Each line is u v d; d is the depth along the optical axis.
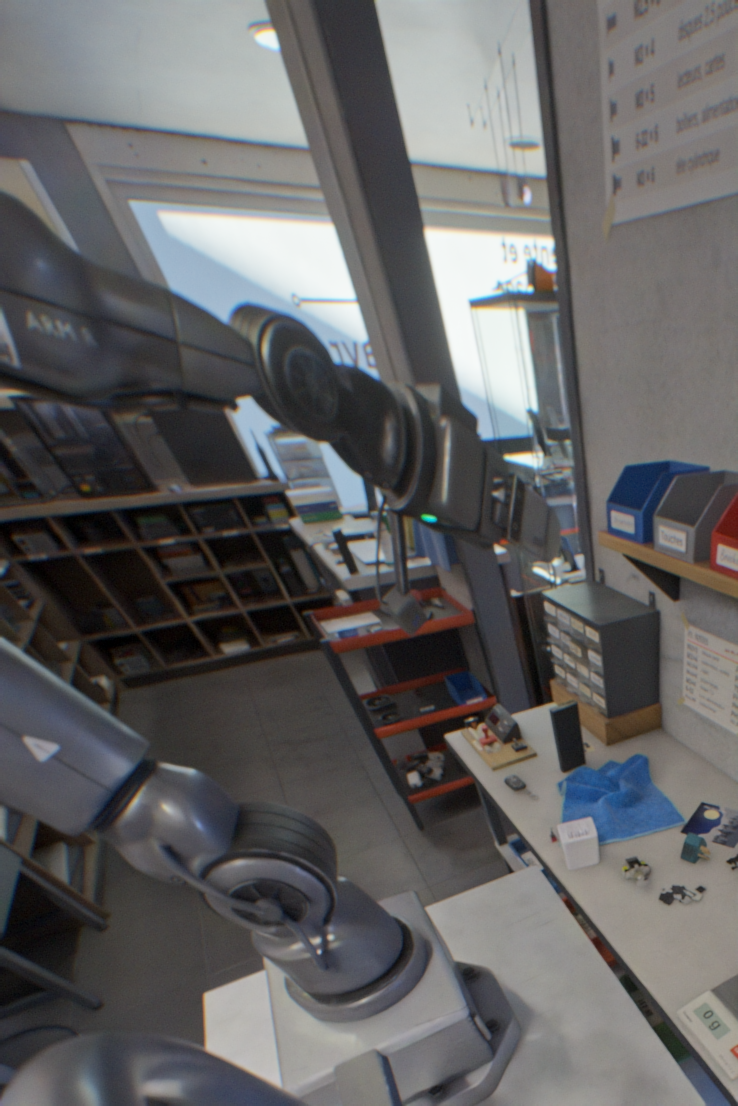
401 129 1.109
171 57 1.886
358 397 0.294
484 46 1.855
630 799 0.923
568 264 0.757
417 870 2.143
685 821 0.905
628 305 0.703
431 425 0.324
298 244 2.921
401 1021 0.436
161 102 2.209
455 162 2.945
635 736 1.115
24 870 1.690
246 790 2.560
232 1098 0.222
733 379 0.625
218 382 0.259
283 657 3.707
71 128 2.362
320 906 0.358
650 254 0.640
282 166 2.713
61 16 1.654
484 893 0.789
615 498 0.742
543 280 1.580
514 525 0.376
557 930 0.736
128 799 0.273
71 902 1.823
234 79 2.040
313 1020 0.438
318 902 0.354
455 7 1.646
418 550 1.766
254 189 2.715
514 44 1.846
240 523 3.149
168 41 1.792
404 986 0.445
